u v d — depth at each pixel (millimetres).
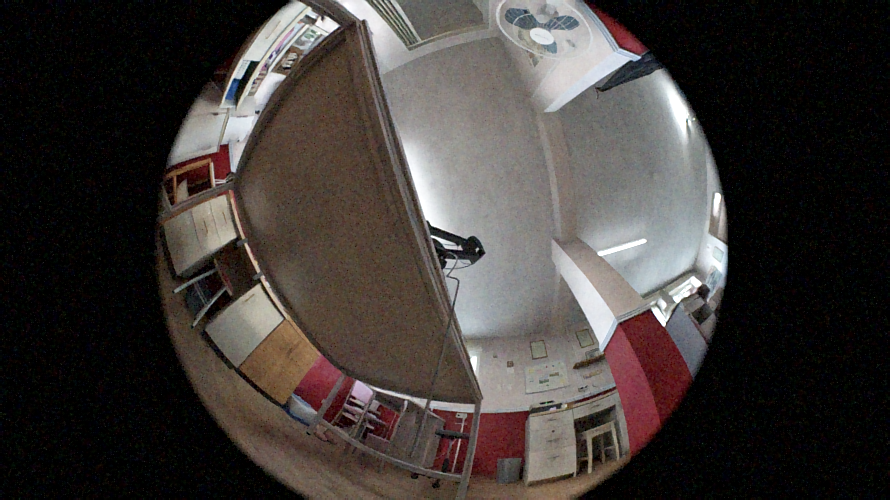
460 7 615
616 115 838
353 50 185
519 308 2169
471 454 437
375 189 368
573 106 1011
